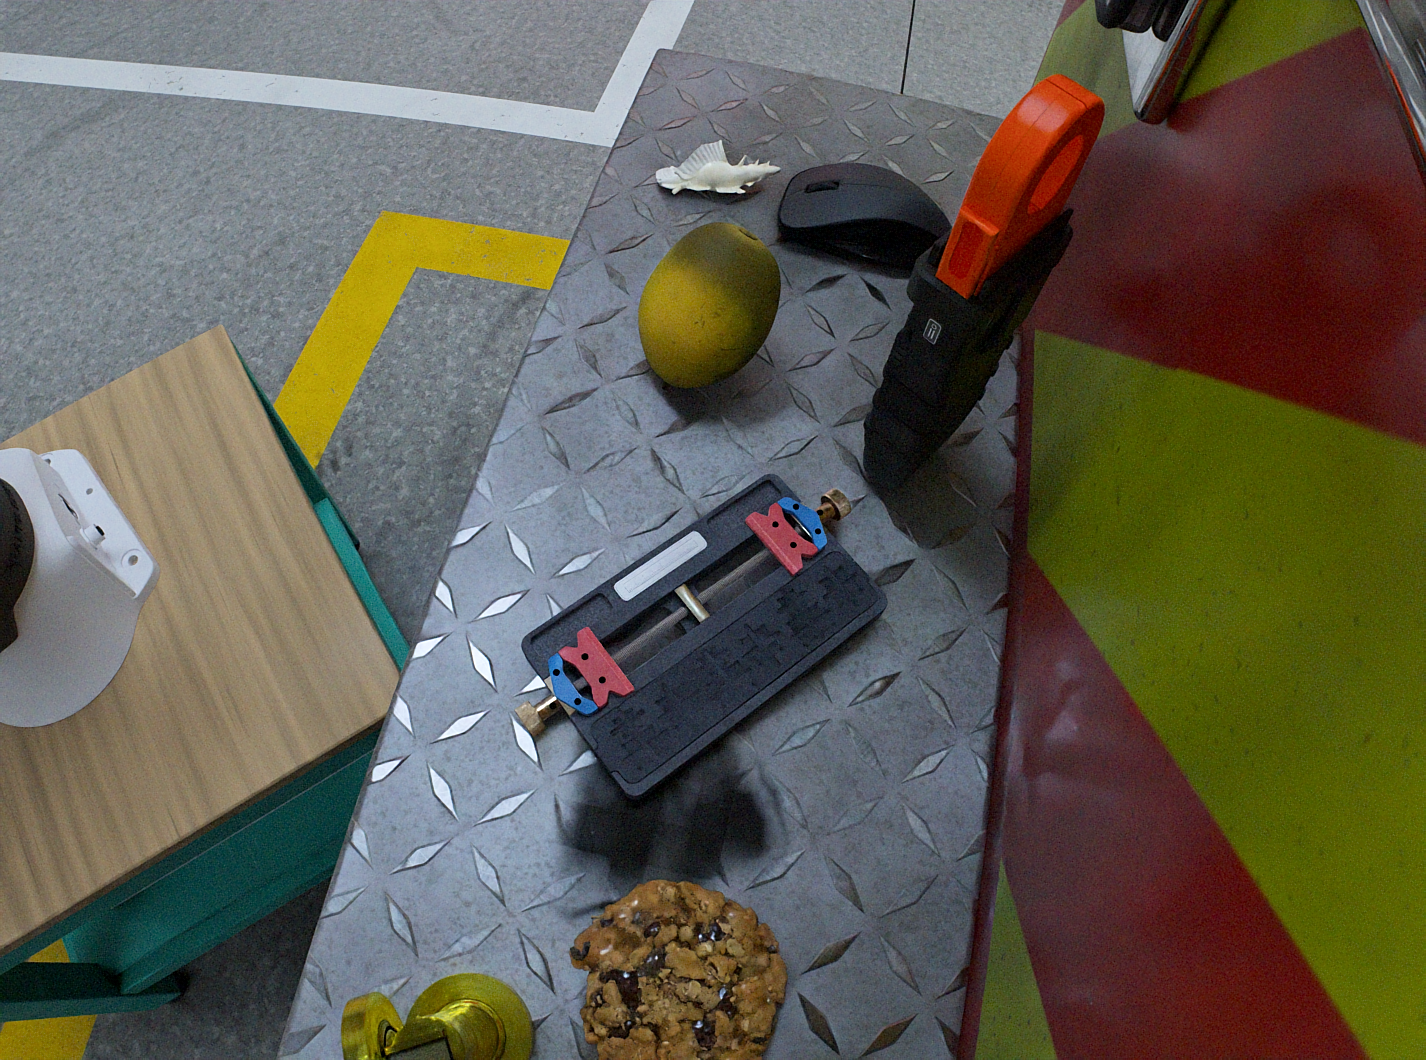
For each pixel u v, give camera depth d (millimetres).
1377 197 182
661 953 338
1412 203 169
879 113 589
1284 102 232
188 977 801
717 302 410
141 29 1461
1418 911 132
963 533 446
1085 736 303
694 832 373
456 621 408
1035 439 444
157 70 1404
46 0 1503
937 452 466
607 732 377
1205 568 242
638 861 366
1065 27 520
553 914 355
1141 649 274
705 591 410
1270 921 173
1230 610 224
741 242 409
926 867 373
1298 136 222
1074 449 380
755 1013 332
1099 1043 231
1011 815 358
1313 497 194
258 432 639
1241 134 259
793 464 457
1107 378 354
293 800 751
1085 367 385
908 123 587
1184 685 240
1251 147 251
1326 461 191
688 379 442
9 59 1414
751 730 395
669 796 379
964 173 567
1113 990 233
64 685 518
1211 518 244
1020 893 325
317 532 607
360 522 1038
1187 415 273
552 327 485
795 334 494
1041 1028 272
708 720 382
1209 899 199
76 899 485
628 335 486
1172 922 213
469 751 382
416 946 344
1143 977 219
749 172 530
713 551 416
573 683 388
